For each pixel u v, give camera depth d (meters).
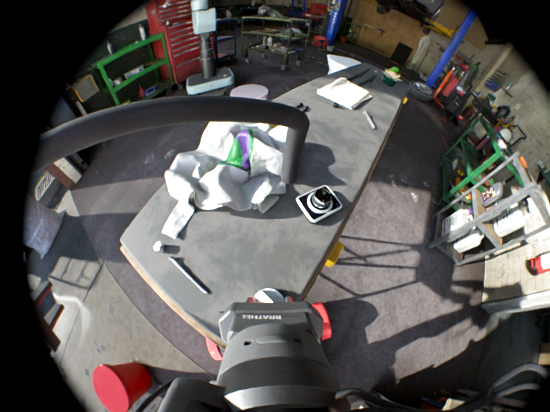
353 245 1.181
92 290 0.699
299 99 0.514
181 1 0.628
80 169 0.927
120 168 1.081
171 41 0.942
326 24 3.470
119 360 0.596
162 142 1.252
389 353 0.943
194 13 0.630
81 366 0.441
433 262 1.251
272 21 4.734
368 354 0.928
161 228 0.288
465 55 2.792
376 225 1.272
